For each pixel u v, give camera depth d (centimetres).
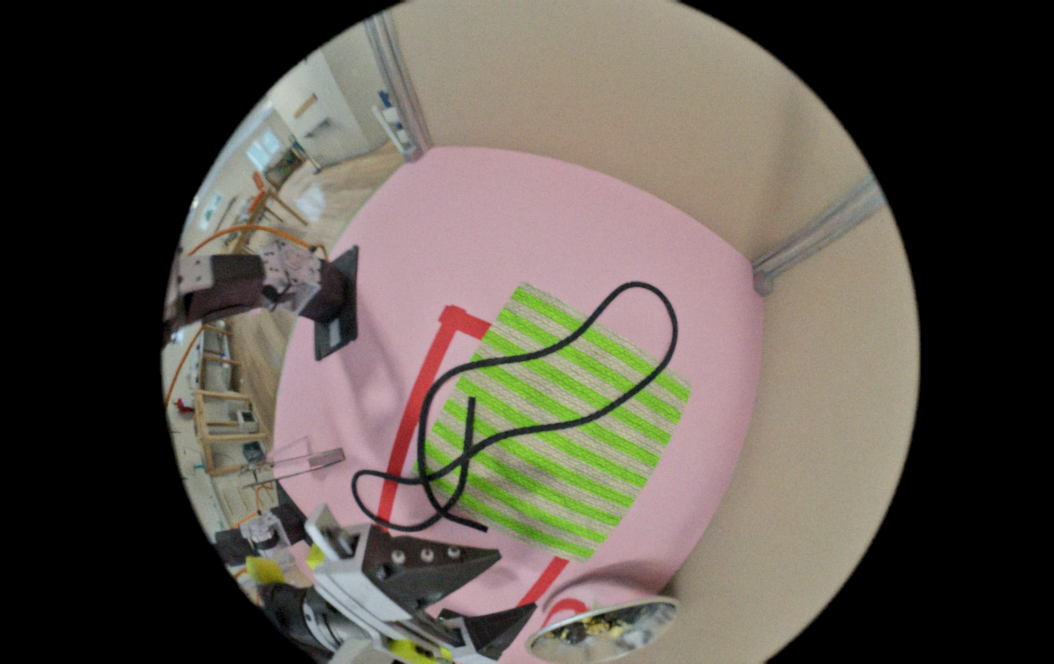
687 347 28.7
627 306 29.4
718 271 31.3
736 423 27.0
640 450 25.9
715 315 29.8
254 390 87.0
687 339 28.9
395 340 27.9
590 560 23.3
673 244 31.6
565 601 17.8
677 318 29.4
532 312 28.4
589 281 29.8
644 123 19.3
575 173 33.8
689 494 25.1
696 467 25.9
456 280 29.4
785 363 22.1
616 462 25.6
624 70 10.6
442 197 32.3
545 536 23.7
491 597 21.4
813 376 15.1
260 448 77.3
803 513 7.9
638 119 19.0
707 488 25.2
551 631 16.4
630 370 27.5
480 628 6.9
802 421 15.2
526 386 26.9
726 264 31.8
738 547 14.9
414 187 33.0
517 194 32.4
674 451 26.3
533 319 28.3
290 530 14.3
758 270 29.6
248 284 7.4
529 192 32.5
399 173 34.3
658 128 19.0
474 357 27.3
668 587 20.5
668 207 33.3
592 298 29.4
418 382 27.1
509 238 30.7
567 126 25.6
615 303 29.4
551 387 27.0
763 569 7.9
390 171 123.0
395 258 30.0
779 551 7.7
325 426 25.2
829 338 12.5
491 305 28.9
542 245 30.6
